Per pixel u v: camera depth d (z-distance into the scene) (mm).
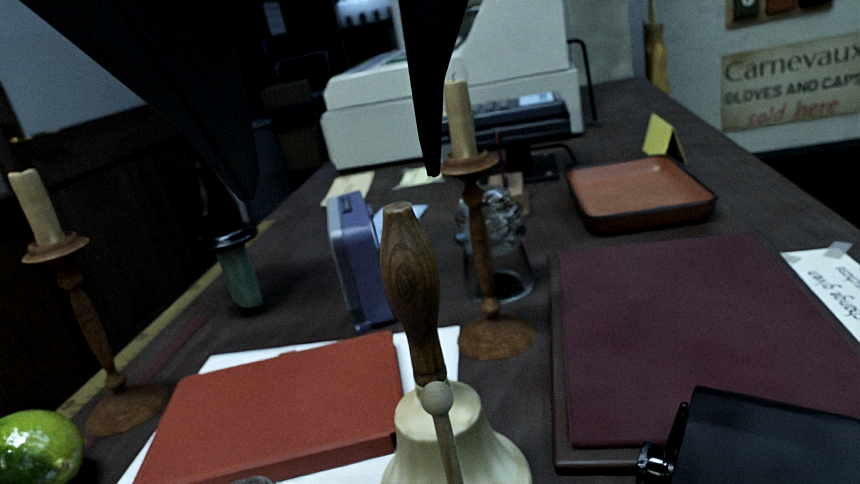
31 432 336
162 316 582
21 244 1638
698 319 376
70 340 1761
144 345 529
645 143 774
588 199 639
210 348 500
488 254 399
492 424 342
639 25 1374
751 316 367
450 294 505
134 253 2261
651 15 1480
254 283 538
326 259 639
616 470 287
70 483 352
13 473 324
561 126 718
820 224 488
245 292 531
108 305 2128
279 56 7431
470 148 369
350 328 484
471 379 387
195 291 626
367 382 381
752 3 1794
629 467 285
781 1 1780
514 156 772
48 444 336
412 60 116
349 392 374
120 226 2206
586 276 459
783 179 593
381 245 250
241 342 499
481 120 738
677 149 706
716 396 275
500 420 344
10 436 332
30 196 365
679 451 261
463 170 363
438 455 267
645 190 630
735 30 1860
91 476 370
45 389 1657
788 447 246
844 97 1882
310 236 722
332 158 992
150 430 404
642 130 871
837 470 233
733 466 248
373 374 388
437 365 269
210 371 432
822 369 311
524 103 739
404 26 110
